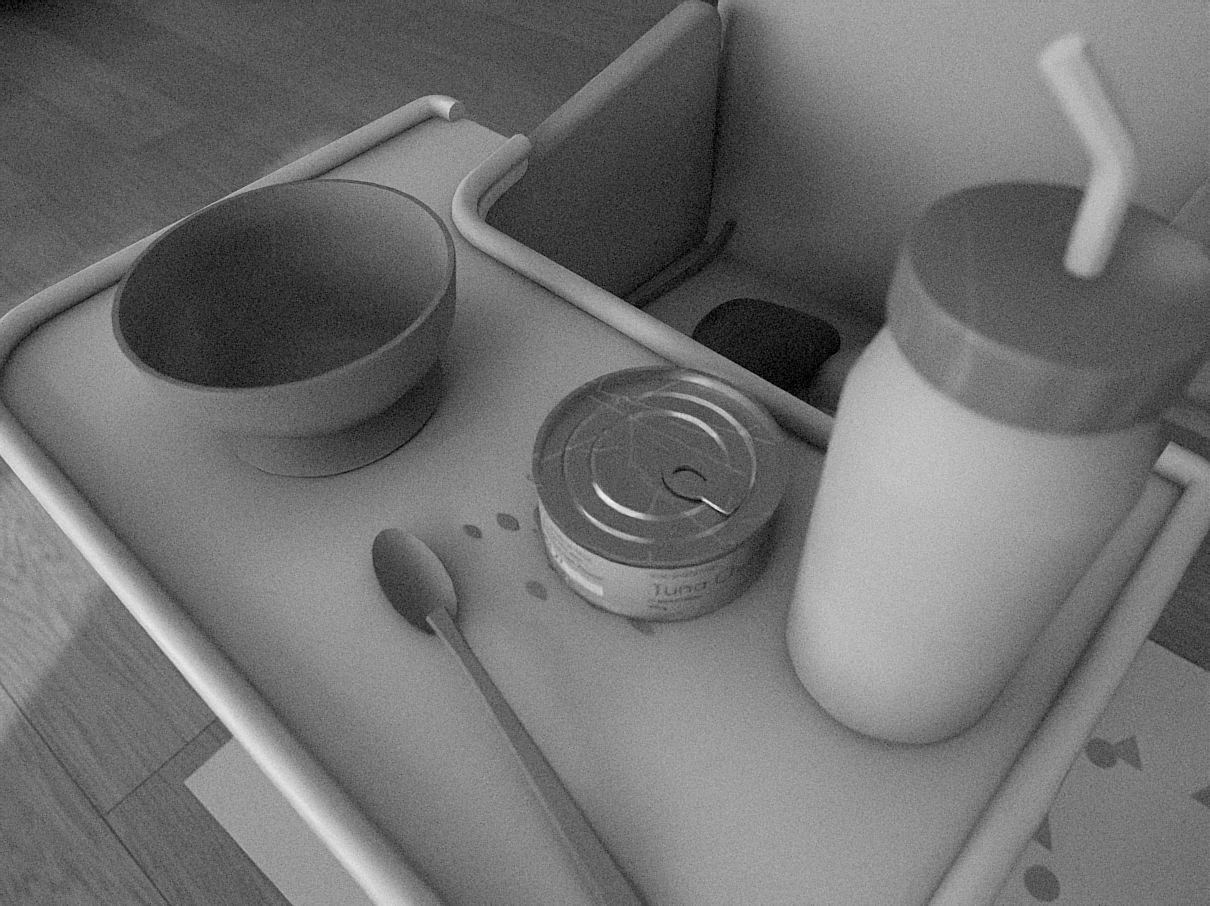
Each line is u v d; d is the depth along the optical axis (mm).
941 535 184
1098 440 166
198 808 980
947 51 502
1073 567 190
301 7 2359
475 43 2180
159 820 972
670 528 277
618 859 245
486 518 323
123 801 987
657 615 289
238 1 2401
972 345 156
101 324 402
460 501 328
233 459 346
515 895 239
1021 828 237
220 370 349
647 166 589
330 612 299
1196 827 926
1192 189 452
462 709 275
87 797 992
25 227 1732
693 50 562
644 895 238
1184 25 421
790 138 600
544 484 290
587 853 240
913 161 548
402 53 2159
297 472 336
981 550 183
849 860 242
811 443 340
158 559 316
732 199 660
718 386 314
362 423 331
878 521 196
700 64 575
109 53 2223
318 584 307
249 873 933
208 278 356
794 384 592
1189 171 449
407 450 346
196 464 345
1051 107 479
